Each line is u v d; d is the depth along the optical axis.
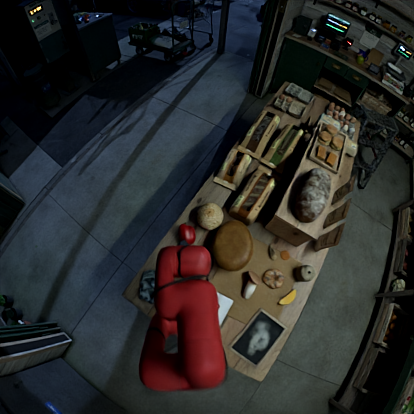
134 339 1.345
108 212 1.776
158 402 1.132
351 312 1.494
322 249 0.872
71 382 0.944
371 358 1.127
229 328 0.752
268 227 0.914
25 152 2.027
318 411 1.100
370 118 1.502
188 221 0.939
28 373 0.728
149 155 2.064
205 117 2.342
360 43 1.794
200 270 0.426
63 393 0.794
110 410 0.917
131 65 2.835
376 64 1.716
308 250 0.910
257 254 0.891
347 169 1.136
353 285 1.603
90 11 4.569
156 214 1.800
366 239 1.804
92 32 2.069
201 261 0.429
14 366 0.675
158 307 0.352
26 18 1.268
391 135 1.552
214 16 4.067
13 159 1.976
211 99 2.496
